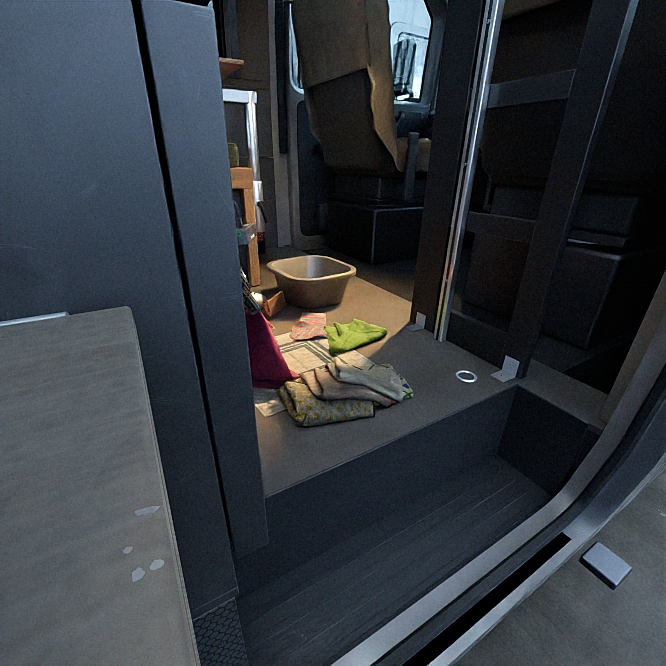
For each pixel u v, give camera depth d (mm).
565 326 990
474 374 845
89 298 195
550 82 641
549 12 778
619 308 956
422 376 838
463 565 655
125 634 58
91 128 168
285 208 2049
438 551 676
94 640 58
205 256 242
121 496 83
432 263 990
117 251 193
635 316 1045
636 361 629
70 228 179
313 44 1508
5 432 101
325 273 1388
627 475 652
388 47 1305
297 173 2018
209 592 344
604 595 969
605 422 694
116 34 159
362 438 647
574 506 719
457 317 954
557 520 710
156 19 182
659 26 644
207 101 207
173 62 192
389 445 642
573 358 924
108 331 162
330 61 1461
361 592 612
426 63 2201
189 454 269
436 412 717
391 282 1493
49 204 171
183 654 57
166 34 186
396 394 741
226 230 242
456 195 847
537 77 658
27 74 150
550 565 656
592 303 918
